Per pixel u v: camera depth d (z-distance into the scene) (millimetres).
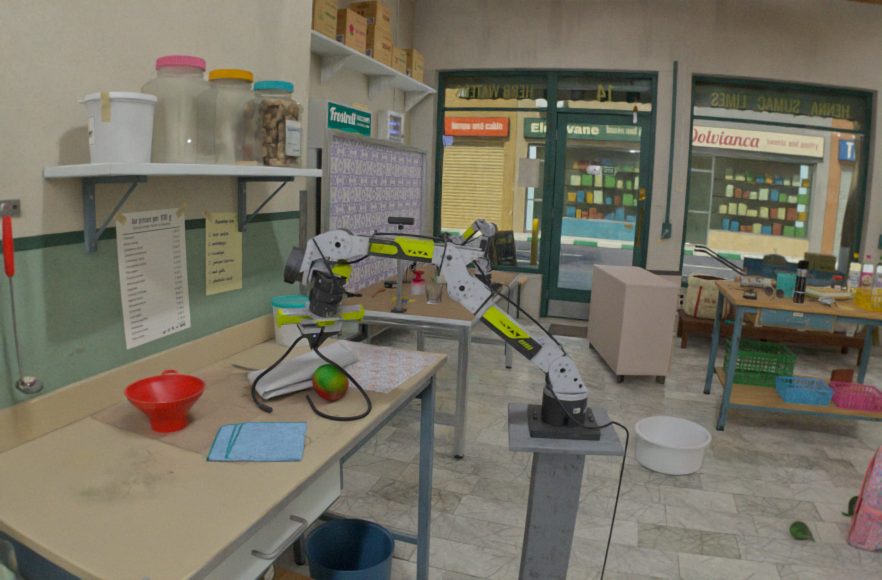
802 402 2909
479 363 4241
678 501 2304
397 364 1449
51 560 609
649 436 2855
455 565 1892
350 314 1157
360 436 1051
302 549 1833
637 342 3757
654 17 4769
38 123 854
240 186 1431
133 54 1034
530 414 1170
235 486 817
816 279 5436
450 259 1104
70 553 604
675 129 4918
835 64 4288
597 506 2288
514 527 2138
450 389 3676
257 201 1529
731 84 4958
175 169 961
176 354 1251
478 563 1906
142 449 903
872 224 4438
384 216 3454
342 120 3162
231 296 1464
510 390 3688
